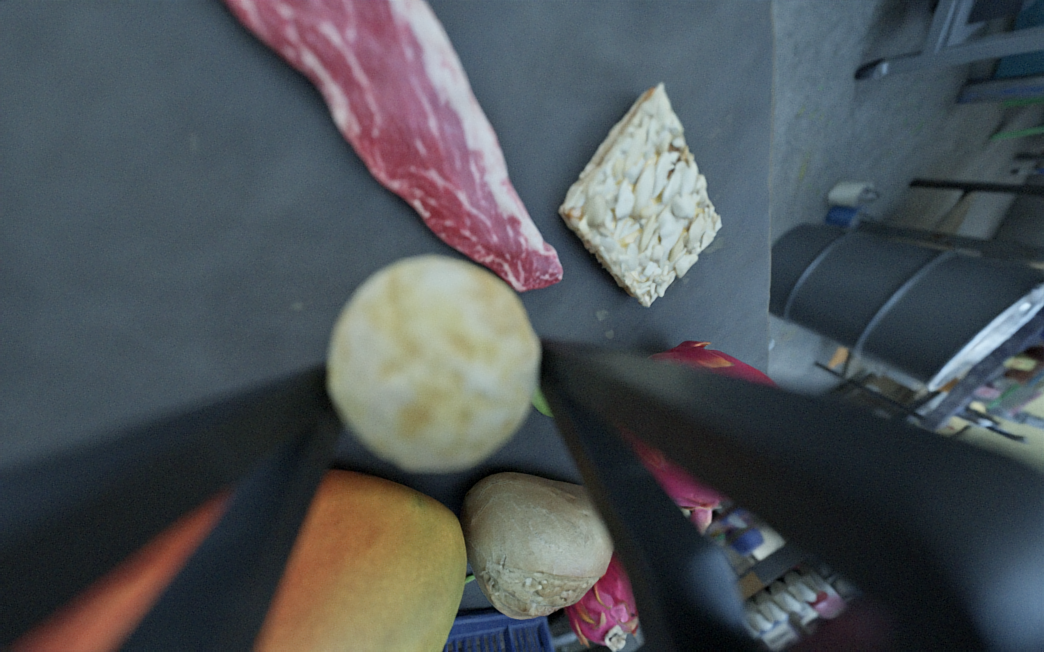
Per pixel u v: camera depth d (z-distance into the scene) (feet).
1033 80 3.751
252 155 0.268
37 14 0.196
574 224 0.382
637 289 0.473
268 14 0.212
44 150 0.225
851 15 3.024
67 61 0.209
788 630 3.907
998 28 3.740
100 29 0.207
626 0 0.309
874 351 3.669
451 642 1.017
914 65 3.016
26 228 0.242
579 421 0.209
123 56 0.216
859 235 3.973
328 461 0.195
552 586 0.545
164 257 0.282
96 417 0.332
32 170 0.228
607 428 0.208
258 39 0.234
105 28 0.207
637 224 0.411
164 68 0.225
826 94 3.437
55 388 0.305
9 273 0.251
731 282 0.641
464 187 0.317
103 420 0.337
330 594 0.302
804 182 4.098
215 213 0.279
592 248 0.413
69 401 0.315
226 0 0.203
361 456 0.512
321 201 0.304
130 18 0.209
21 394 0.297
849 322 3.767
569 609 1.085
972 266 3.050
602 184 0.364
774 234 4.466
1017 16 3.589
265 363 0.369
